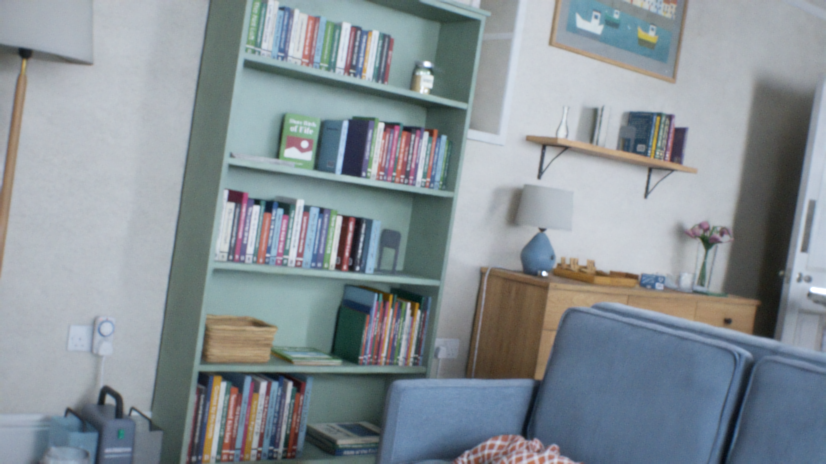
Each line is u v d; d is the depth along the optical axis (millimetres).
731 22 5118
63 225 3130
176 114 3316
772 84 5418
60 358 3179
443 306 4154
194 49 3324
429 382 2530
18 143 2786
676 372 2360
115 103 3182
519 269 4400
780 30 5401
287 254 3382
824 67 5724
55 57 2956
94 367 3254
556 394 2619
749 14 5206
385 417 2488
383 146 3569
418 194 3907
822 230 5087
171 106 3301
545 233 4179
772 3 5323
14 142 2769
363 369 3582
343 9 3617
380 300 3627
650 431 2364
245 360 3322
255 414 3351
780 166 5569
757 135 5391
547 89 4362
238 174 3444
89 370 3244
